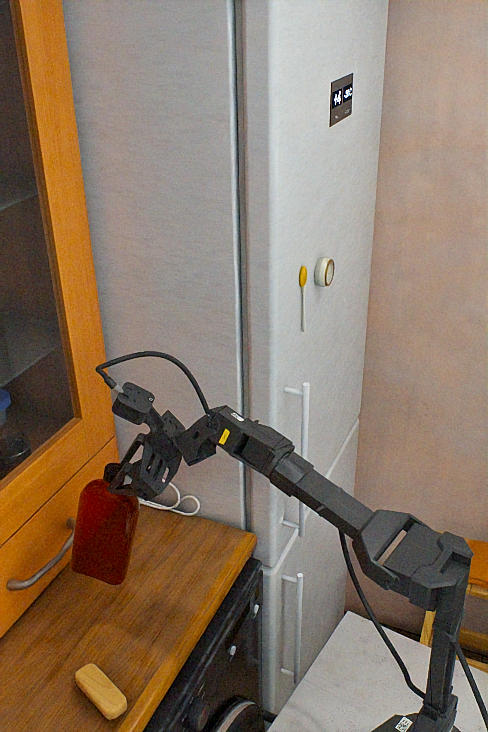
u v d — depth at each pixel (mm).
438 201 1562
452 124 1474
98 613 1169
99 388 1252
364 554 833
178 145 1031
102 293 1225
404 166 1557
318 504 881
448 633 835
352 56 1208
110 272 1195
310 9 991
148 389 1285
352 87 1236
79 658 1091
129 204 1115
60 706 1018
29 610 1175
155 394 1284
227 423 932
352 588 2234
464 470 1858
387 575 814
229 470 1295
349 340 1573
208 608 1177
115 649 1106
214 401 1233
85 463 1263
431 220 1588
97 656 1094
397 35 1436
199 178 1042
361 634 1265
